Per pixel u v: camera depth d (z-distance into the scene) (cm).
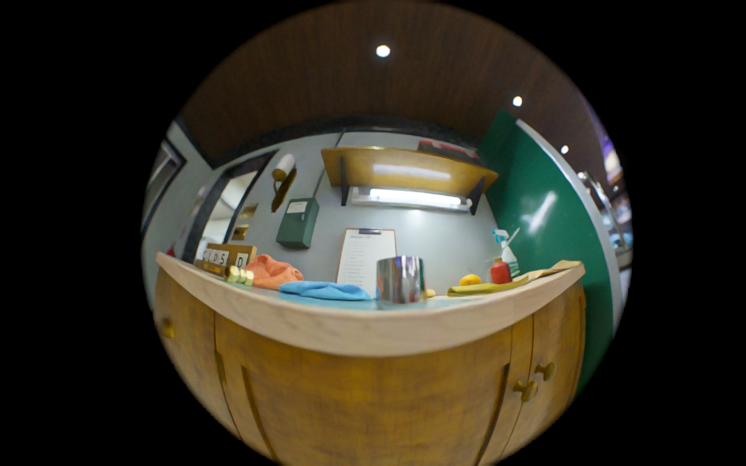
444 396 7.9
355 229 60.2
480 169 54.4
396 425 6.1
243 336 7.5
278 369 7.1
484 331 8.7
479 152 76.9
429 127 98.7
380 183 69.6
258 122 66.9
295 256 53.3
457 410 6.8
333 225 60.7
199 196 61.4
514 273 42.3
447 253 60.2
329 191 68.5
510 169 52.8
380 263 17.7
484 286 27.5
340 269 47.1
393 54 38.5
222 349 5.7
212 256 19.5
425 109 83.5
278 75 34.6
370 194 61.5
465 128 94.1
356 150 49.8
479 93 56.2
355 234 58.1
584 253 16.0
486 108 67.2
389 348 8.1
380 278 17.0
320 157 81.1
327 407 6.6
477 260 60.2
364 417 6.5
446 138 104.5
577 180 15.9
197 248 53.7
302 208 54.0
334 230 59.8
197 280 6.6
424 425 6.0
